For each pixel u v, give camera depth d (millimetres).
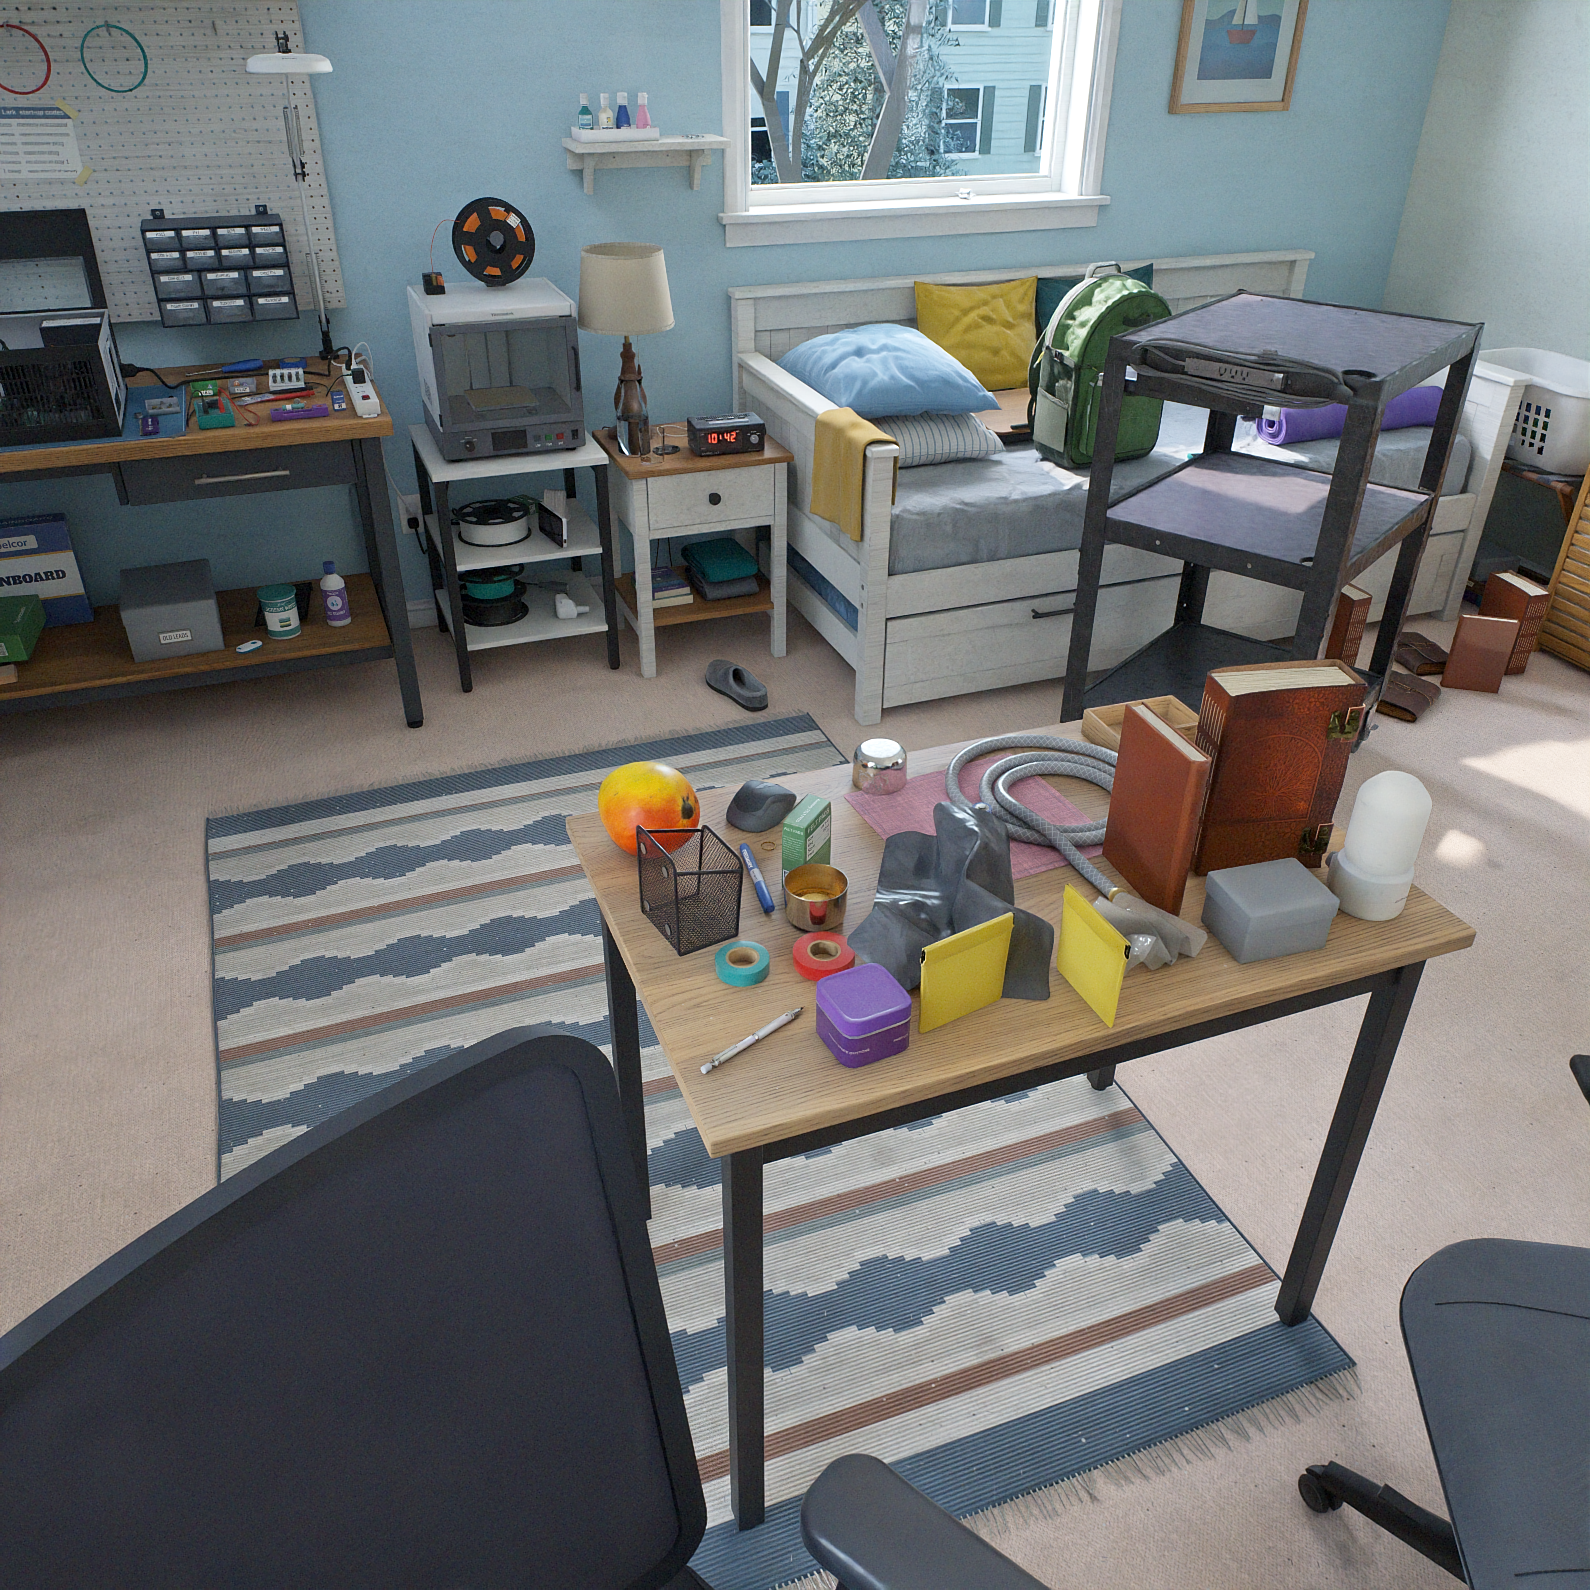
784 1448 1804
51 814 3142
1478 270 4357
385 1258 900
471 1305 956
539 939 2747
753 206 3889
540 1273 987
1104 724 1907
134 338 3406
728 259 3848
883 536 3276
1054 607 3586
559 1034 939
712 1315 1982
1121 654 3755
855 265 3992
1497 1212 2167
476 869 2957
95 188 3199
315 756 3385
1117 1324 1975
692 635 4022
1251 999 1473
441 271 3588
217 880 2913
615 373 3894
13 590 3439
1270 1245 2107
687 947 1527
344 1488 910
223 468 3012
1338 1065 2457
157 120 3176
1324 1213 1834
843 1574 1016
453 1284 942
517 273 3426
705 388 4015
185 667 3325
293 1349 862
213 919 2795
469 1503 995
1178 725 1913
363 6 3230
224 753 3393
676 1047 1385
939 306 3996
